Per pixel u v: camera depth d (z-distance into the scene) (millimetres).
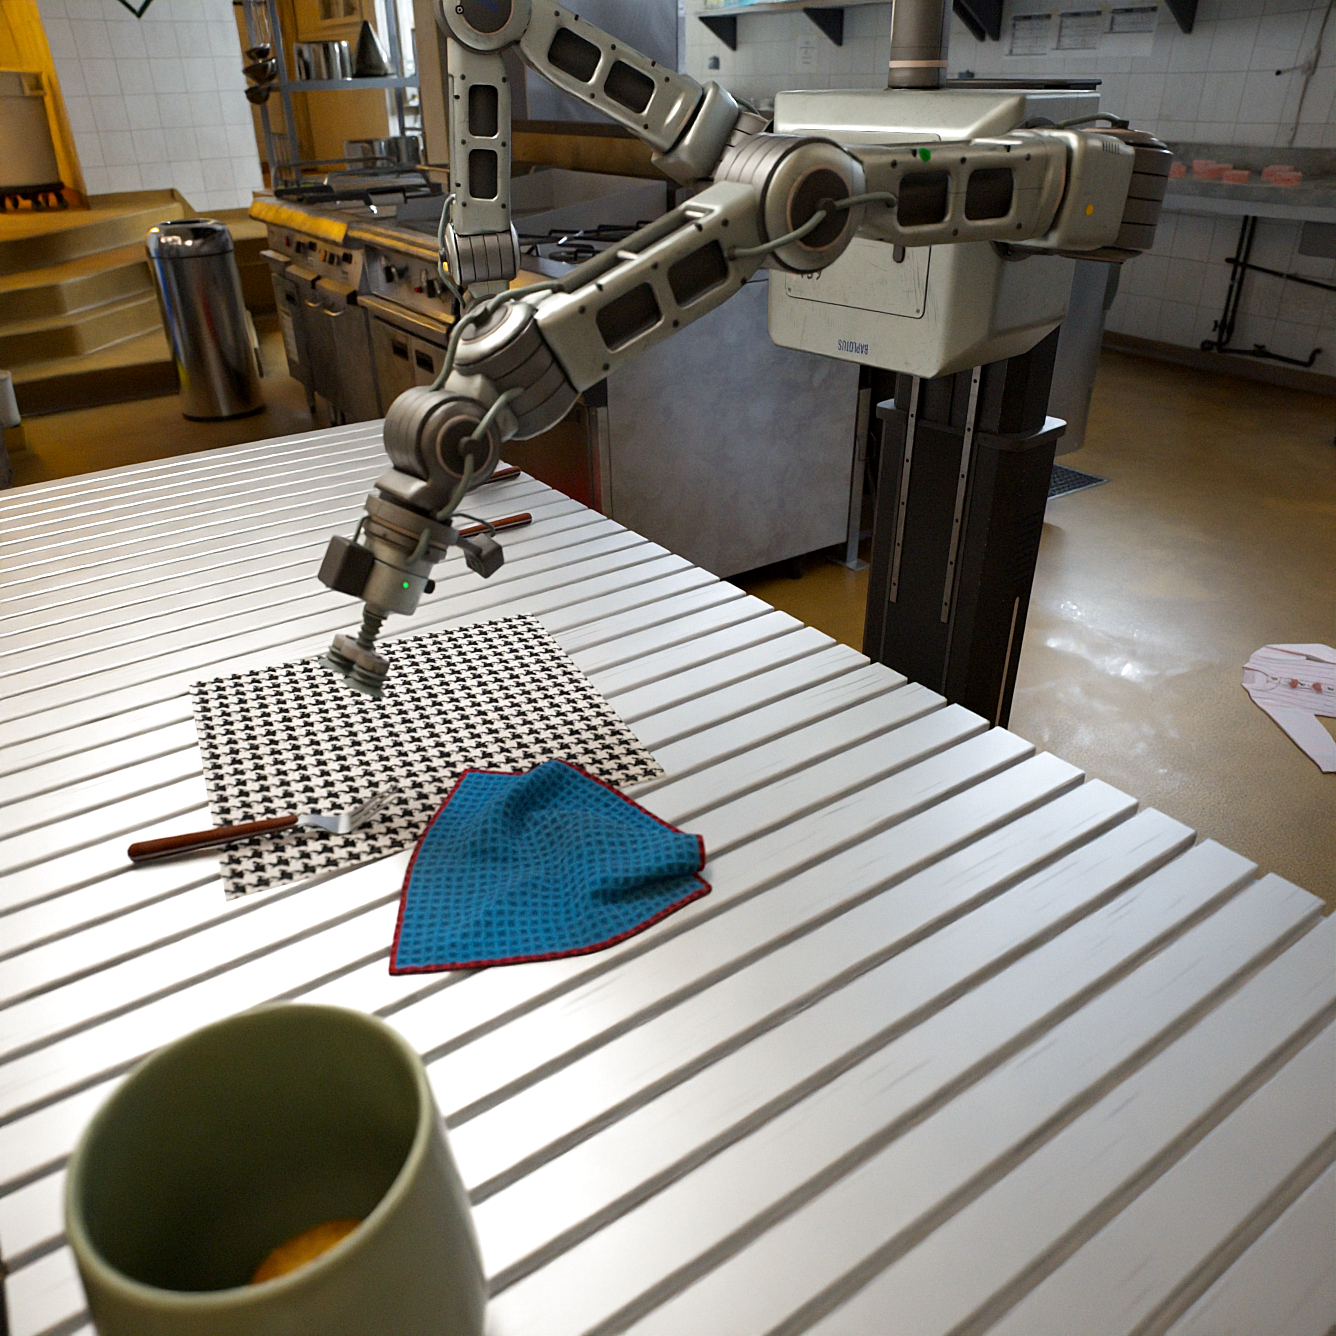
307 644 1092
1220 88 4820
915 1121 597
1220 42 4767
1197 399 4803
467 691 1000
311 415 4857
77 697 1006
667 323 808
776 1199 544
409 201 4089
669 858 748
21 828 830
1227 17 4718
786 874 769
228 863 786
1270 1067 622
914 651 1541
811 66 6862
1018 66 5637
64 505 1469
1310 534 3416
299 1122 489
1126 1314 488
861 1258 516
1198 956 686
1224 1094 593
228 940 717
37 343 5165
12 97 6588
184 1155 457
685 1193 548
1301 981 664
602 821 784
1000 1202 540
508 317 765
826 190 804
